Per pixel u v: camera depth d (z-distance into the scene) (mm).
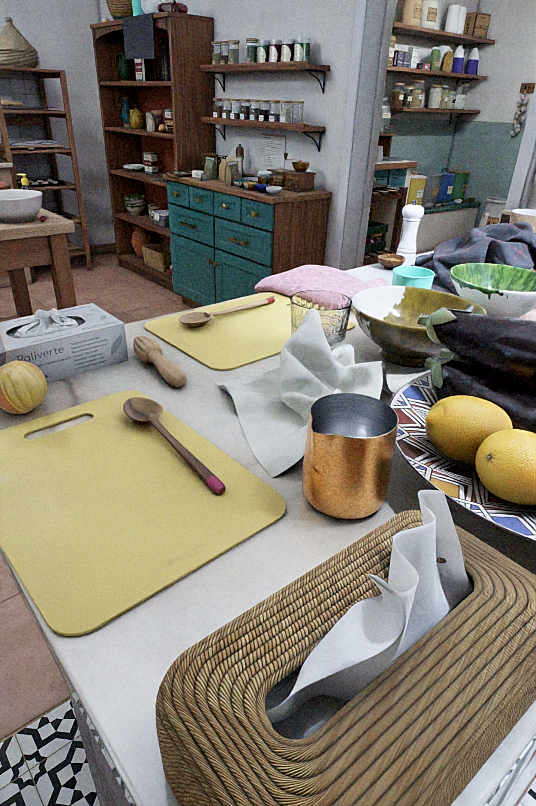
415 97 4927
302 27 2770
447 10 4960
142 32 3301
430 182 5349
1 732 1238
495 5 5084
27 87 4110
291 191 2918
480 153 5618
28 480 554
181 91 3306
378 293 906
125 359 820
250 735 265
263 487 556
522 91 5112
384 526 407
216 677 290
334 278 1105
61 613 413
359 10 2477
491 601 340
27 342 720
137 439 626
